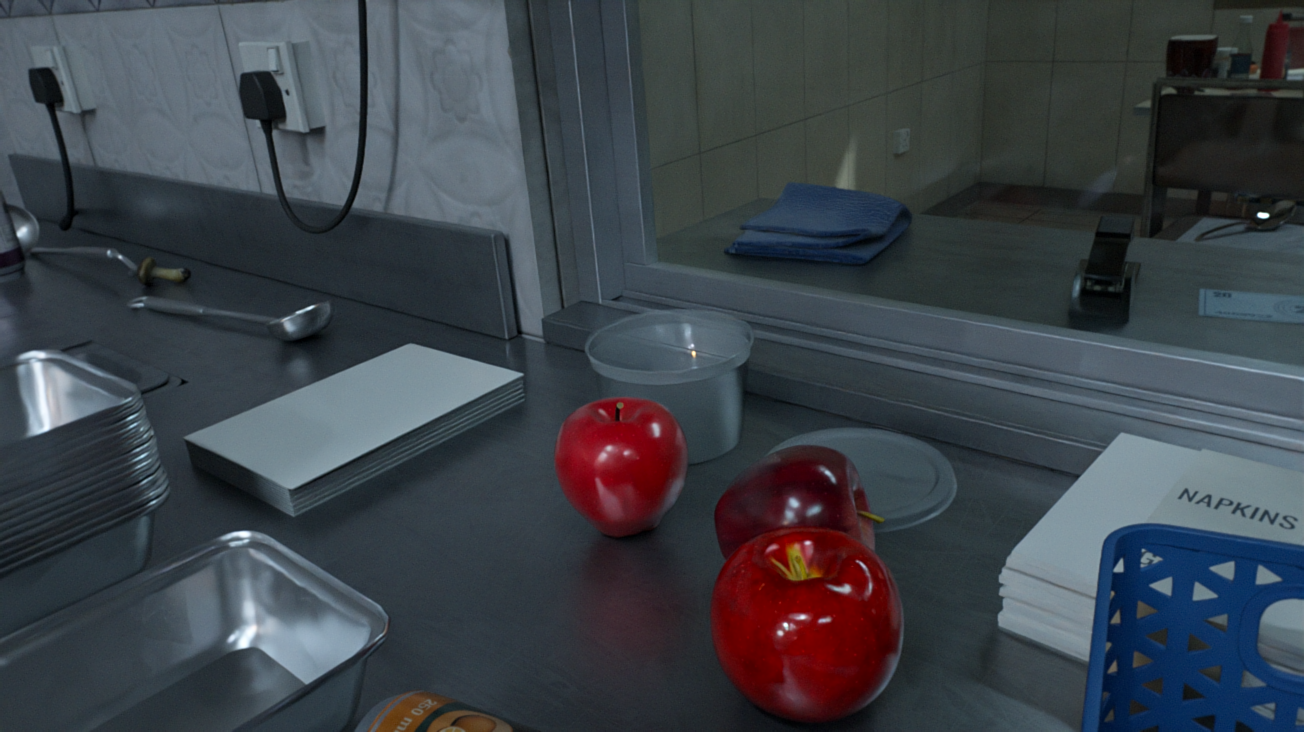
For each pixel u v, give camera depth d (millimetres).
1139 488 501
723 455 662
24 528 504
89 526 529
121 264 1259
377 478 669
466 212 902
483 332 914
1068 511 487
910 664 459
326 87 975
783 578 409
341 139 989
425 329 941
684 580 534
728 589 416
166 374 874
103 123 1336
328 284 1062
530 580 545
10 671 442
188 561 502
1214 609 347
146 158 1288
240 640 510
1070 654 457
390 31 882
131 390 556
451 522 608
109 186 1344
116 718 466
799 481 473
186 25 1106
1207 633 350
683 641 487
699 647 482
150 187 1262
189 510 648
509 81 807
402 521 614
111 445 529
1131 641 361
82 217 1444
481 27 806
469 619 516
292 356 901
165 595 488
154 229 1298
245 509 644
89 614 466
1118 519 477
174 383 859
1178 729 367
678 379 785
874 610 399
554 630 502
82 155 1419
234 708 466
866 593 402
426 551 580
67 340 976
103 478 529
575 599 525
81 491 522
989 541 546
